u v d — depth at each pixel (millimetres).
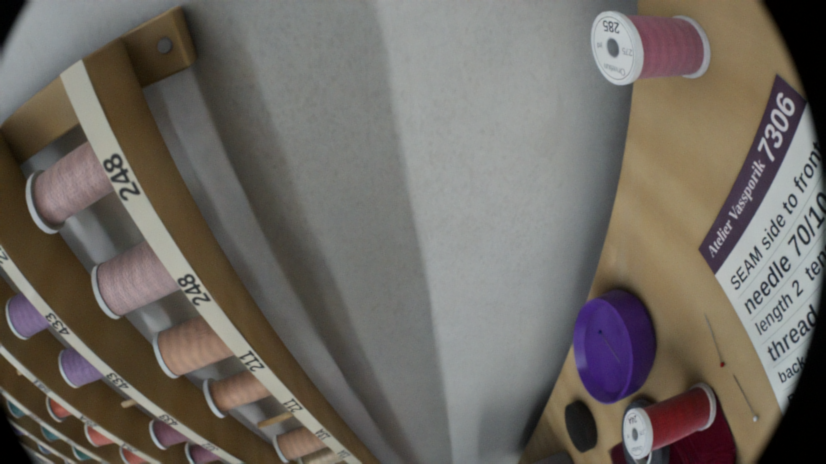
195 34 150
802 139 73
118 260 152
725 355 137
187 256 142
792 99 73
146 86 144
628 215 220
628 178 210
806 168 74
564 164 246
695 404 144
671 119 155
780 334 95
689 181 154
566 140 233
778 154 89
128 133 114
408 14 168
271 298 270
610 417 281
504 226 271
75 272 177
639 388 220
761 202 104
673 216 173
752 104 97
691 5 110
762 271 108
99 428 231
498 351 387
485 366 403
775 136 88
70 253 177
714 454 135
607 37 123
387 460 572
